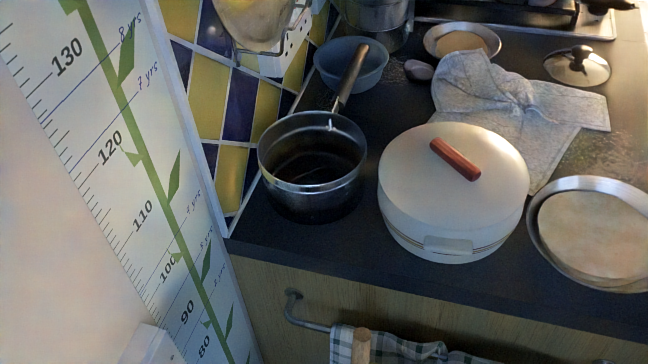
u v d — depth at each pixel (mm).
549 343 743
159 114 576
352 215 805
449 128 770
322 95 1002
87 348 525
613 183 789
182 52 586
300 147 883
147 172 573
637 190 773
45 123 422
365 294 790
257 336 1010
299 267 789
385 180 717
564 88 957
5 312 416
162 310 656
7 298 416
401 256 750
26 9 386
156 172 590
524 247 747
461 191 683
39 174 427
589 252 718
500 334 762
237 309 903
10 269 414
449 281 718
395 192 699
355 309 830
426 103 968
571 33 1078
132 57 514
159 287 639
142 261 594
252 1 635
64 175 454
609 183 791
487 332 768
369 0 987
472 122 918
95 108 476
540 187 815
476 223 662
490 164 712
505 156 725
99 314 535
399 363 789
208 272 766
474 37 1076
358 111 965
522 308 702
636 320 663
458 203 674
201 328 776
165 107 585
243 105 767
